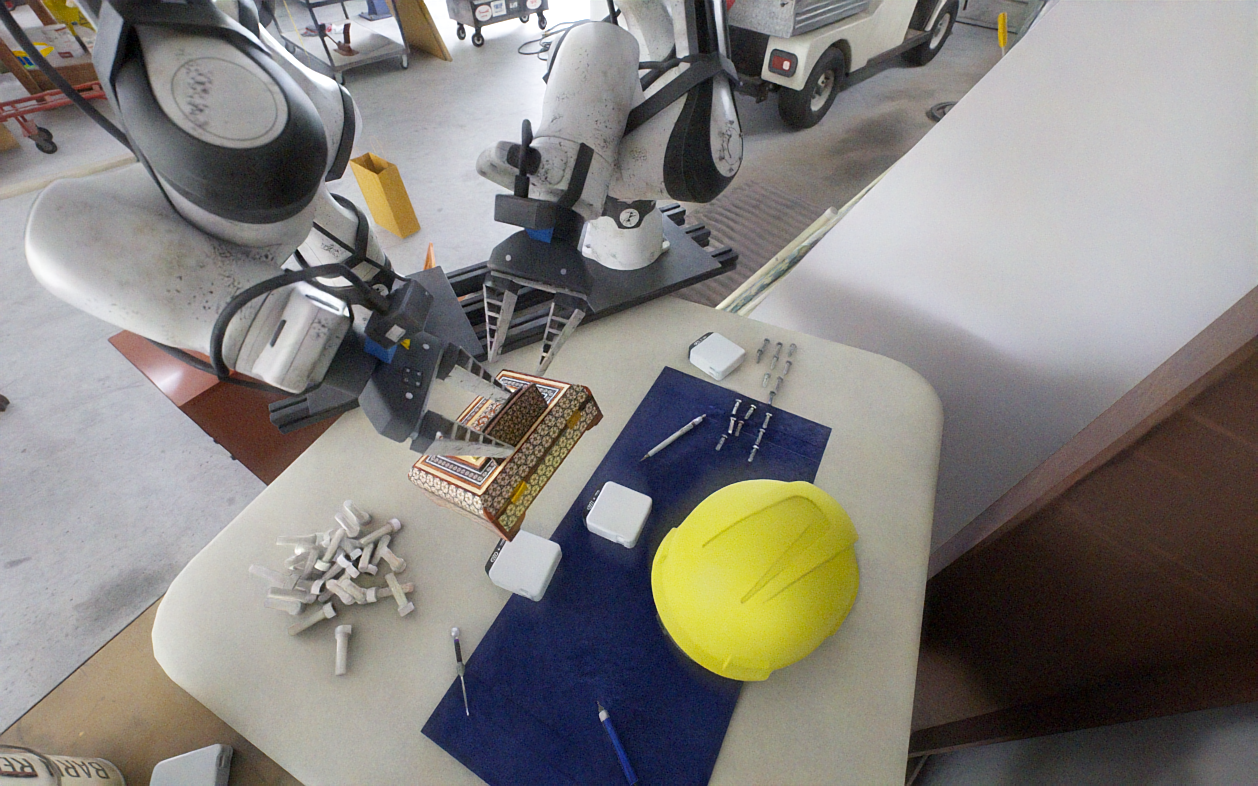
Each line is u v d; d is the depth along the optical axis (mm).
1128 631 654
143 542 1585
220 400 1440
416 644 620
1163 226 737
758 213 2702
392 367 421
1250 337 380
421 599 655
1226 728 557
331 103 661
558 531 703
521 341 933
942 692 1038
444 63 4391
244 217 322
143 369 1446
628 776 519
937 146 899
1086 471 518
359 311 813
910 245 1003
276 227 356
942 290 995
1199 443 492
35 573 1528
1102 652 700
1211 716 585
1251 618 539
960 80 3880
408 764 543
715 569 515
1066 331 876
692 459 774
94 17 272
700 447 788
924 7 3700
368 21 5282
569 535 699
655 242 1014
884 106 3599
